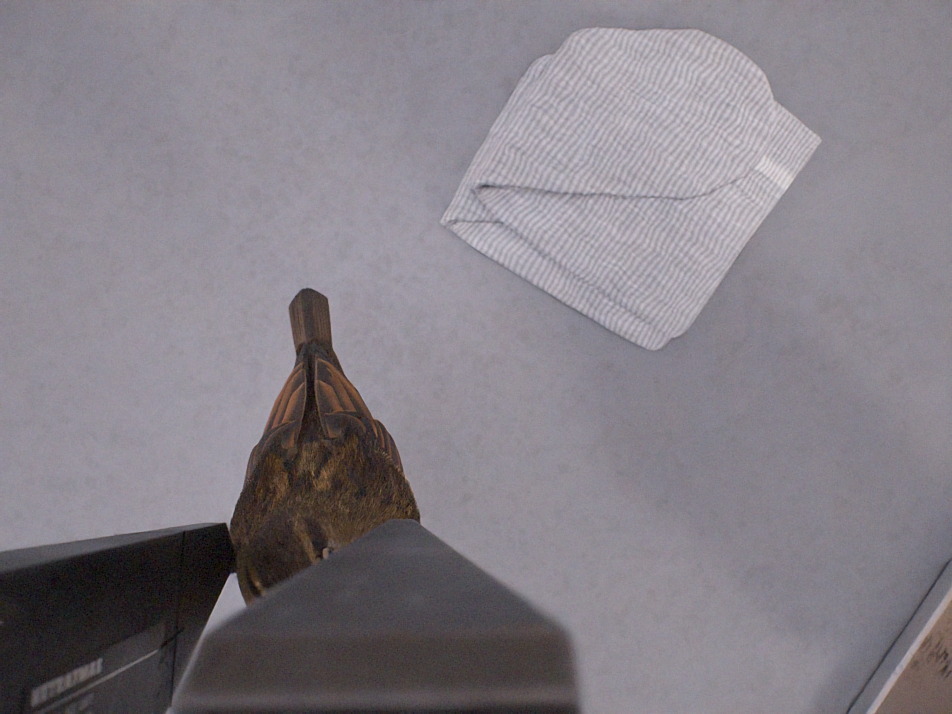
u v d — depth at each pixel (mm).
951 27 245
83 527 269
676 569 258
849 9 247
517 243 249
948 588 245
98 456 268
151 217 263
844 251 250
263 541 108
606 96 241
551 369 257
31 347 267
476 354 259
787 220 251
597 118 240
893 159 248
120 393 266
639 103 241
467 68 255
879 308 250
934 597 248
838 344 252
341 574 61
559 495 259
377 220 258
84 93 262
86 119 263
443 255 258
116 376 266
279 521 114
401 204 258
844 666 256
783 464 254
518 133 236
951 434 251
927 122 247
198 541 115
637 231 241
